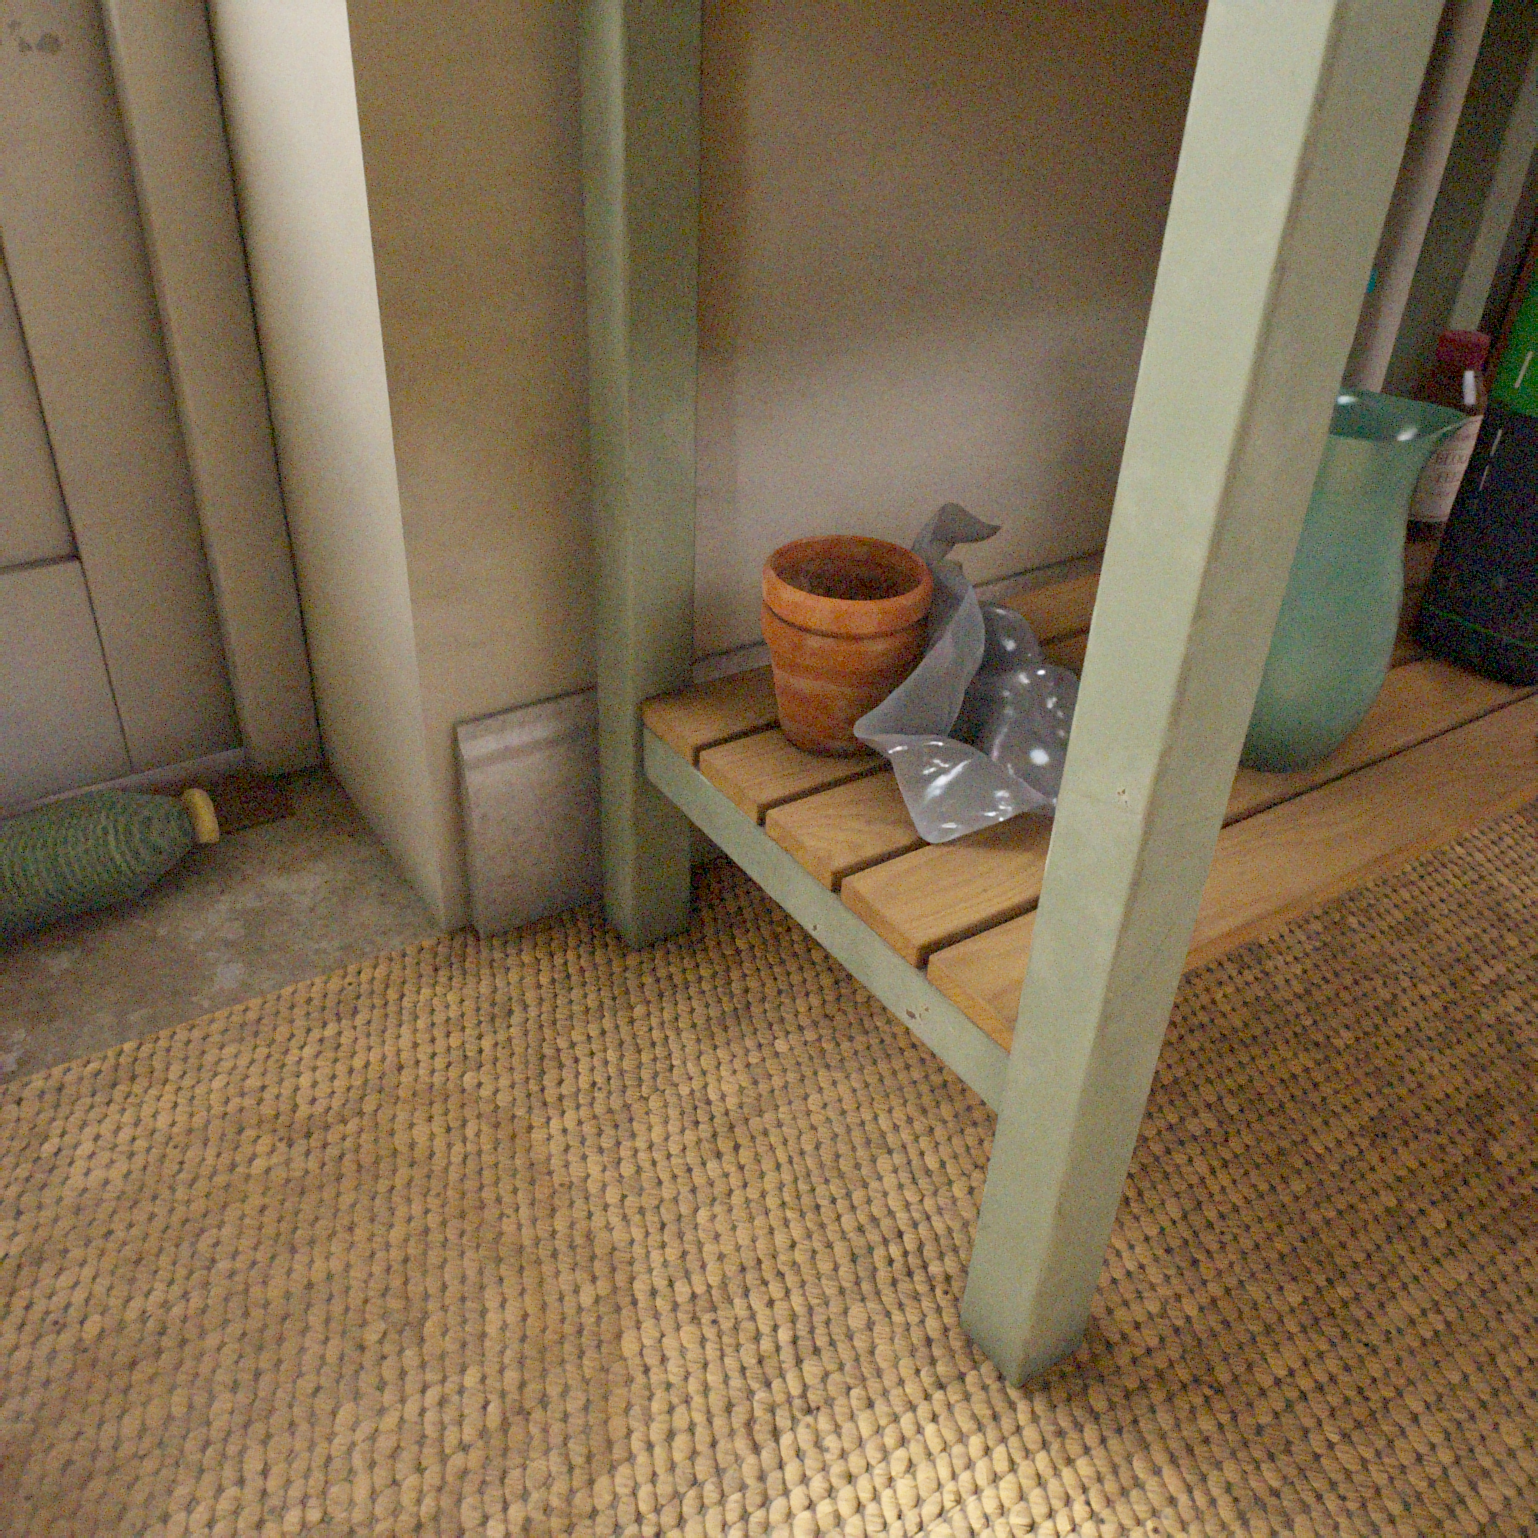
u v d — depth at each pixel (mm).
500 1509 646
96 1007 913
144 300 960
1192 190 424
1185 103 1013
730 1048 909
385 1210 786
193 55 873
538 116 754
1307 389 441
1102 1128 617
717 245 853
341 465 895
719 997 950
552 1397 695
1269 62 391
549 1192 803
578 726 954
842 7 824
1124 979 561
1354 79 385
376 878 1044
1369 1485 676
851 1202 807
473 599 876
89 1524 631
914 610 776
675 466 807
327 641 1052
